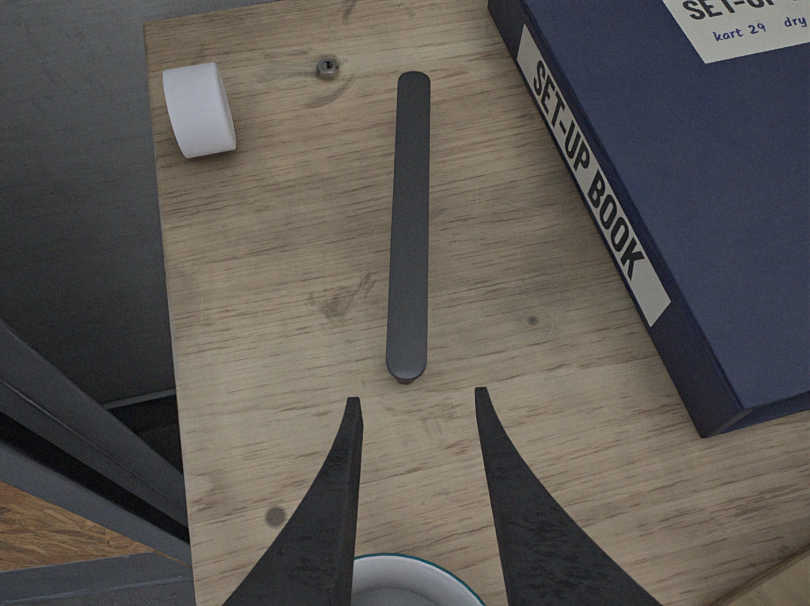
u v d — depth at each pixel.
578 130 0.369
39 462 0.472
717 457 0.319
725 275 0.312
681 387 0.328
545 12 0.395
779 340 0.297
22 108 0.561
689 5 0.397
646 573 0.295
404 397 0.332
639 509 0.308
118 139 0.615
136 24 0.518
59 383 0.457
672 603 0.289
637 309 0.353
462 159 0.402
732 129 0.353
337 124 0.414
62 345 0.909
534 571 0.135
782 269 0.314
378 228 0.379
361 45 0.446
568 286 0.362
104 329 0.898
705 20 0.391
